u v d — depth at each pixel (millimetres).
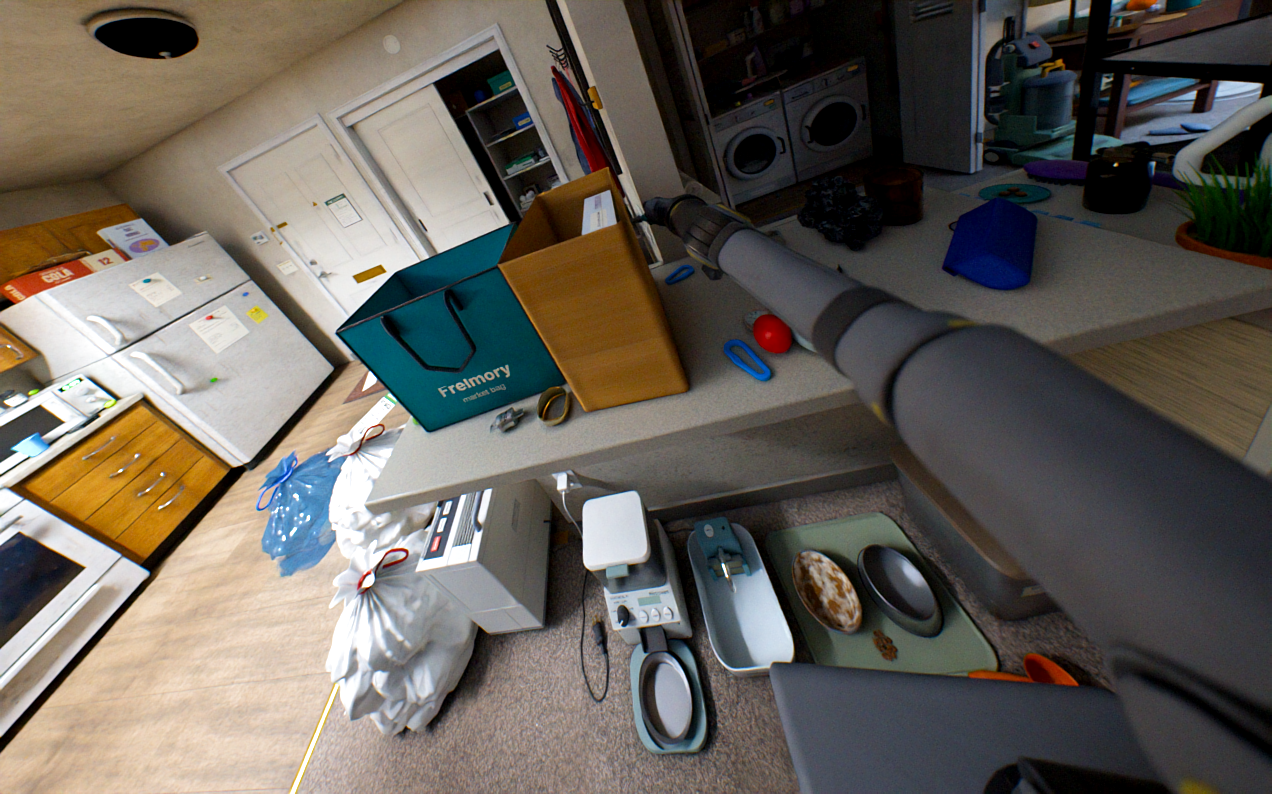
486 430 553
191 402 1882
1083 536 87
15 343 1652
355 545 1165
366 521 1146
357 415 2146
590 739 709
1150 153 479
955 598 682
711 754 639
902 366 133
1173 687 76
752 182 2492
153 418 1807
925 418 120
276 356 2364
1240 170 932
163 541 1738
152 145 2209
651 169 698
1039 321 368
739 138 2328
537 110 2046
